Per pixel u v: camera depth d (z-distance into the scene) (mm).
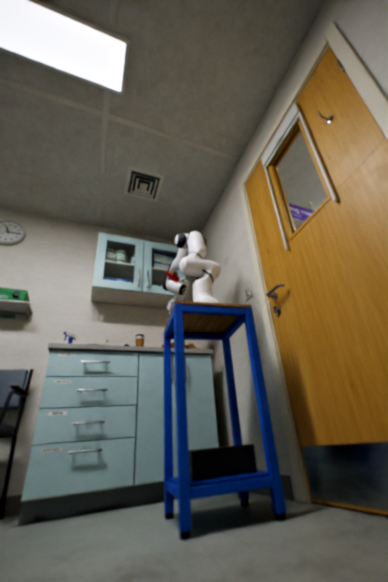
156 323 2589
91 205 2596
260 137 2018
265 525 970
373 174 1109
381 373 989
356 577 564
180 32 1574
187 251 1968
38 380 2022
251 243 1936
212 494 979
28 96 1782
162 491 1647
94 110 1884
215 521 1085
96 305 2448
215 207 2718
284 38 1638
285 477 1376
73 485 1452
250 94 1886
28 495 1370
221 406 2125
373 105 1124
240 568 657
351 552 683
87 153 2150
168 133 2066
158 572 680
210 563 702
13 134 1978
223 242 2438
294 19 1568
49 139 2031
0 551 976
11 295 2043
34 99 1800
